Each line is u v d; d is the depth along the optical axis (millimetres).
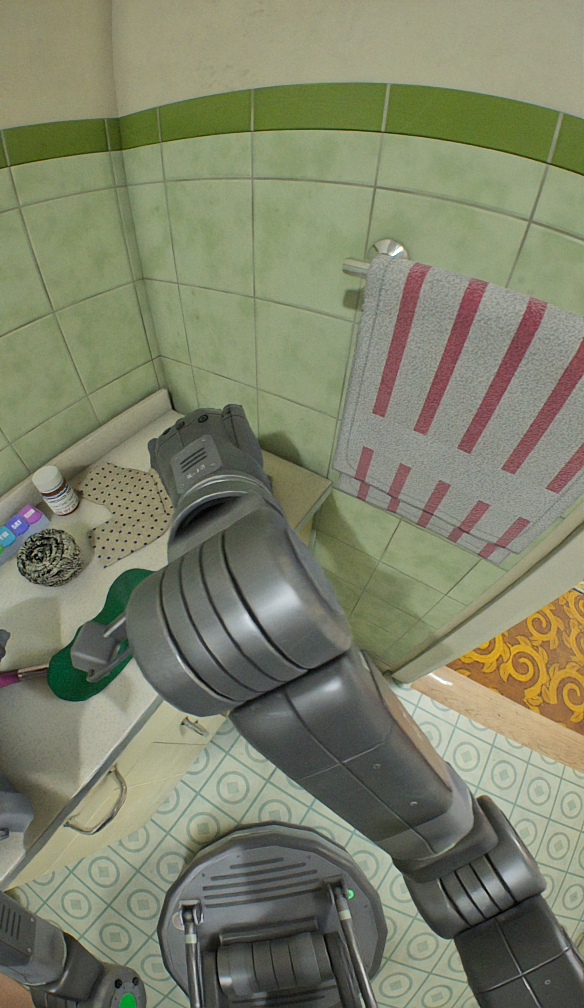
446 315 257
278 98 233
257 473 209
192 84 248
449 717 1022
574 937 499
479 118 179
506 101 157
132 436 638
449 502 392
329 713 122
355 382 354
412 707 1045
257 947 434
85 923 577
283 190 311
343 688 121
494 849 170
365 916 517
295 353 466
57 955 142
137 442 627
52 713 333
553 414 260
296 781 135
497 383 272
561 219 206
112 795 436
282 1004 370
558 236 218
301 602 103
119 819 526
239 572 109
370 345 315
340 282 361
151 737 468
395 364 315
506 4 82
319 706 122
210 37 194
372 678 147
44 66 187
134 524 503
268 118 254
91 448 569
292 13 154
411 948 576
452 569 596
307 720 123
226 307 470
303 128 251
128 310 518
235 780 896
